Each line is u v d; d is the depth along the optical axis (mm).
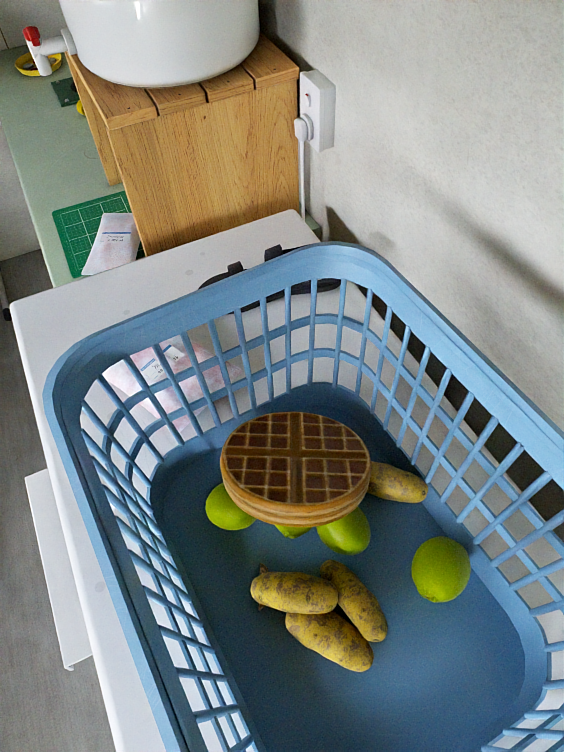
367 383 805
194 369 634
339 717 556
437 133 711
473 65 611
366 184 929
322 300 908
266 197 1110
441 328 546
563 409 688
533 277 649
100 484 486
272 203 1128
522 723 551
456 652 586
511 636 594
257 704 565
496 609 610
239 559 654
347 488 591
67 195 1276
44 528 710
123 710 571
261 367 830
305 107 959
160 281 950
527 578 553
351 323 668
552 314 643
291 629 585
